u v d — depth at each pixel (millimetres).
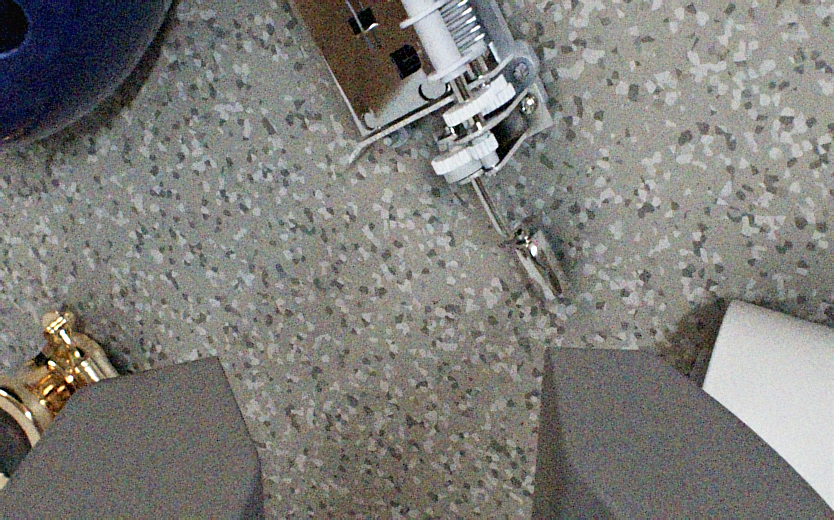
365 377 341
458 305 318
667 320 294
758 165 269
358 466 356
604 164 284
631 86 274
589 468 108
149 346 371
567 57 277
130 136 340
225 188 333
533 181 294
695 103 269
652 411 118
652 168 280
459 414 332
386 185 312
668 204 282
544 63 280
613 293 297
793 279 277
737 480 107
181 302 358
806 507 103
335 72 282
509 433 328
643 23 267
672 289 290
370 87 280
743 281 282
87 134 346
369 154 310
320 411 353
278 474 371
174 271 354
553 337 310
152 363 373
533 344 313
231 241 340
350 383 344
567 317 306
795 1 252
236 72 316
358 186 315
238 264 343
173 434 114
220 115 324
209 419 116
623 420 116
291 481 370
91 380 359
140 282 361
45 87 275
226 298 350
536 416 322
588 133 283
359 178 314
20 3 258
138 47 294
